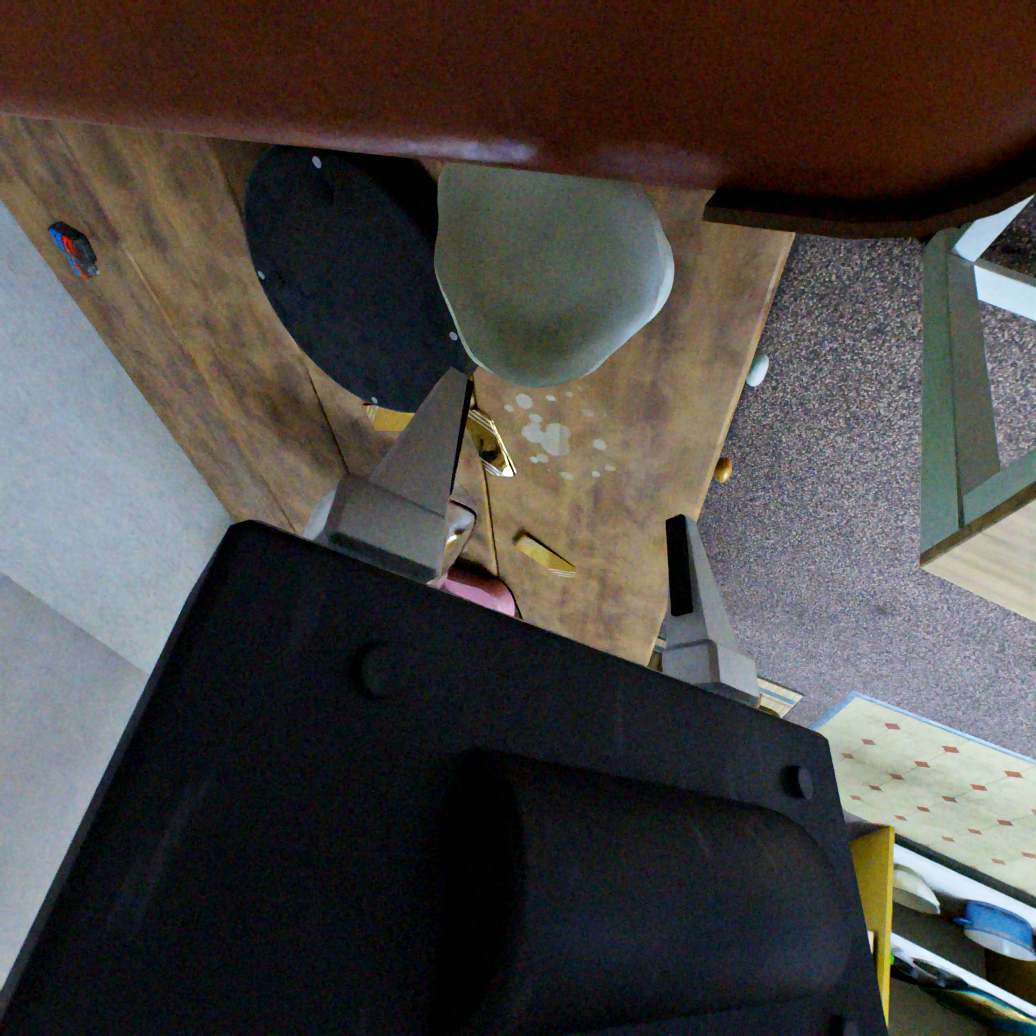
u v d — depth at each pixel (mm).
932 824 1980
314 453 464
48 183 366
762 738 99
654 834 60
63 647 554
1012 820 1724
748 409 1129
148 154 300
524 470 342
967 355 534
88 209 365
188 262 354
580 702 73
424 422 90
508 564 441
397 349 276
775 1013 75
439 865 53
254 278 334
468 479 379
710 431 254
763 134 53
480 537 430
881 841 2164
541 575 428
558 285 119
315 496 529
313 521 78
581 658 77
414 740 56
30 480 497
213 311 382
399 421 363
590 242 111
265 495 593
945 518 402
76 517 543
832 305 913
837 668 1599
